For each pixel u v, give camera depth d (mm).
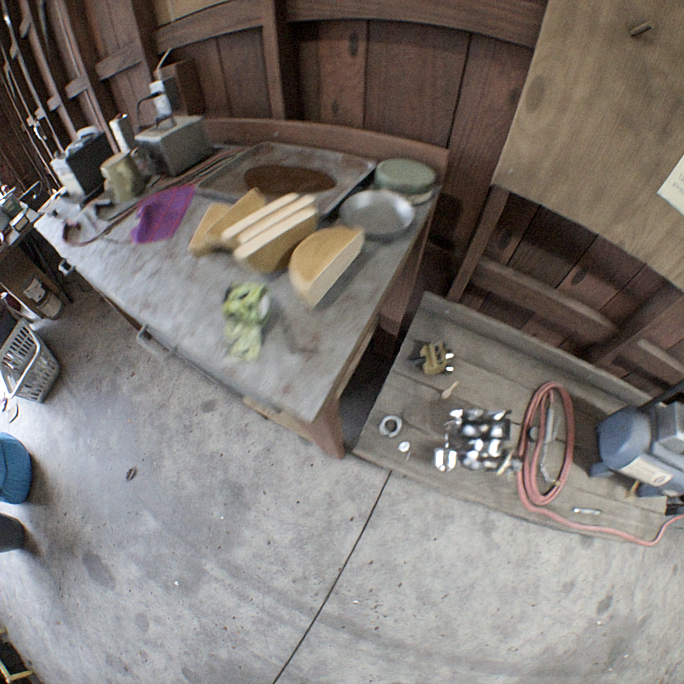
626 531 548
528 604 729
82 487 884
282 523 950
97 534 779
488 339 939
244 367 349
